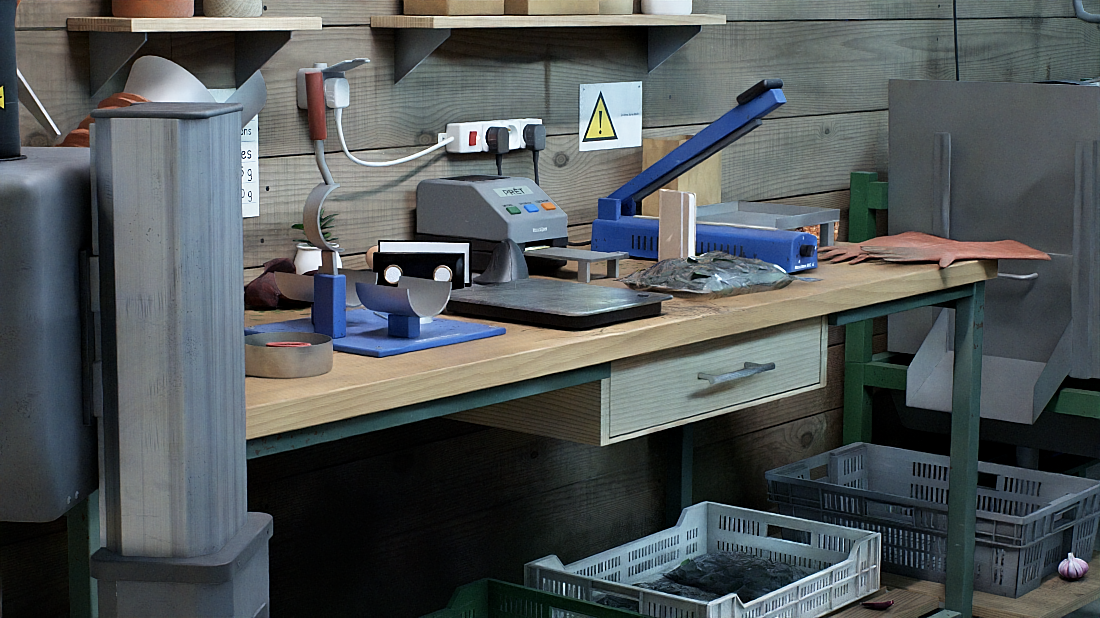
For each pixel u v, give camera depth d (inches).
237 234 64.89
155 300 61.61
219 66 128.82
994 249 149.36
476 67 147.52
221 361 63.33
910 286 140.46
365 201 140.11
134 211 61.26
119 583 62.51
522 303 118.03
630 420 119.65
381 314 118.74
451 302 121.29
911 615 151.17
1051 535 161.24
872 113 190.85
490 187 139.37
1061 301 174.26
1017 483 183.09
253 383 99.66
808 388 134.55
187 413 62.11
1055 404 174.02
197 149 61.22
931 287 142.76
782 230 141.26
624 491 166.71
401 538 146.44
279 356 100.73
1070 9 220.41
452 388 104.81
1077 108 171.08
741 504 180.39
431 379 103.50
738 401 128.28
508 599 140.64
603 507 164.73
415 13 138.48
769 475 170.86
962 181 179.04
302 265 132.53
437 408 105.38
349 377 101.37
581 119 157.25
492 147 146.40
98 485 64.86
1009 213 176.66
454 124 144.96
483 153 149.04
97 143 61.74
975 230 179.01
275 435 96.70
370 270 139.20
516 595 140.14
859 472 181.44
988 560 159.68
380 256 127.74
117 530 63.04
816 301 131.23
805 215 147.19
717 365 126.06
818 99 183.40
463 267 127.70
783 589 143.82
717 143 143.10
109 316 62.16
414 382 102.54
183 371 61.86
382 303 110.11
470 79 147.15
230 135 63.78
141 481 62.52
